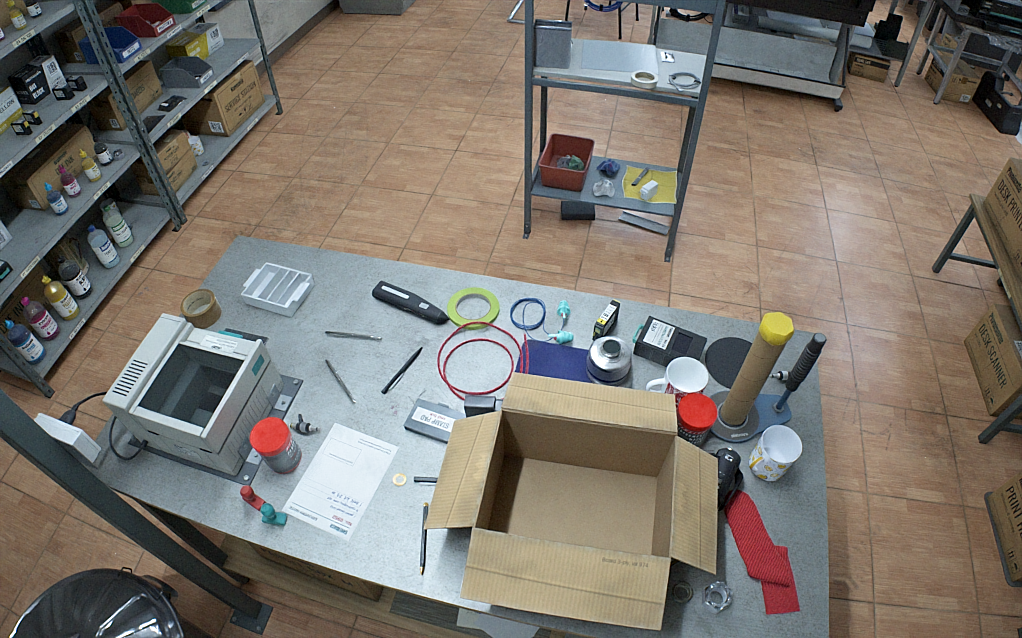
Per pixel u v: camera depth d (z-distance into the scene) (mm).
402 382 1264
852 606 1650
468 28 4388
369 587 1460
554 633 1488
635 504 1068
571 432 1032
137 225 2751
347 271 1484
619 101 3615
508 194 3012
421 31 4378
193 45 3002
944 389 2170
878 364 2269
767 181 3075
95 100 2522
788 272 2625
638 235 2798
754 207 2930
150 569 1769
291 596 1735
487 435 997
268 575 1592
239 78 3201
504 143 3315
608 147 3278
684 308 2496
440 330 1355
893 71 4040
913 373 2231
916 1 5192
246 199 3054
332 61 4095
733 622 917
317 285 1455
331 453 1152
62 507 1900
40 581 1708
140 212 2820
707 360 1281
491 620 1514
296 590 1565
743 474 1101
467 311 1391
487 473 943
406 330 1357
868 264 2654
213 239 2852
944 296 2508
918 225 2843
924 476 1927
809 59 3718
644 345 1263
